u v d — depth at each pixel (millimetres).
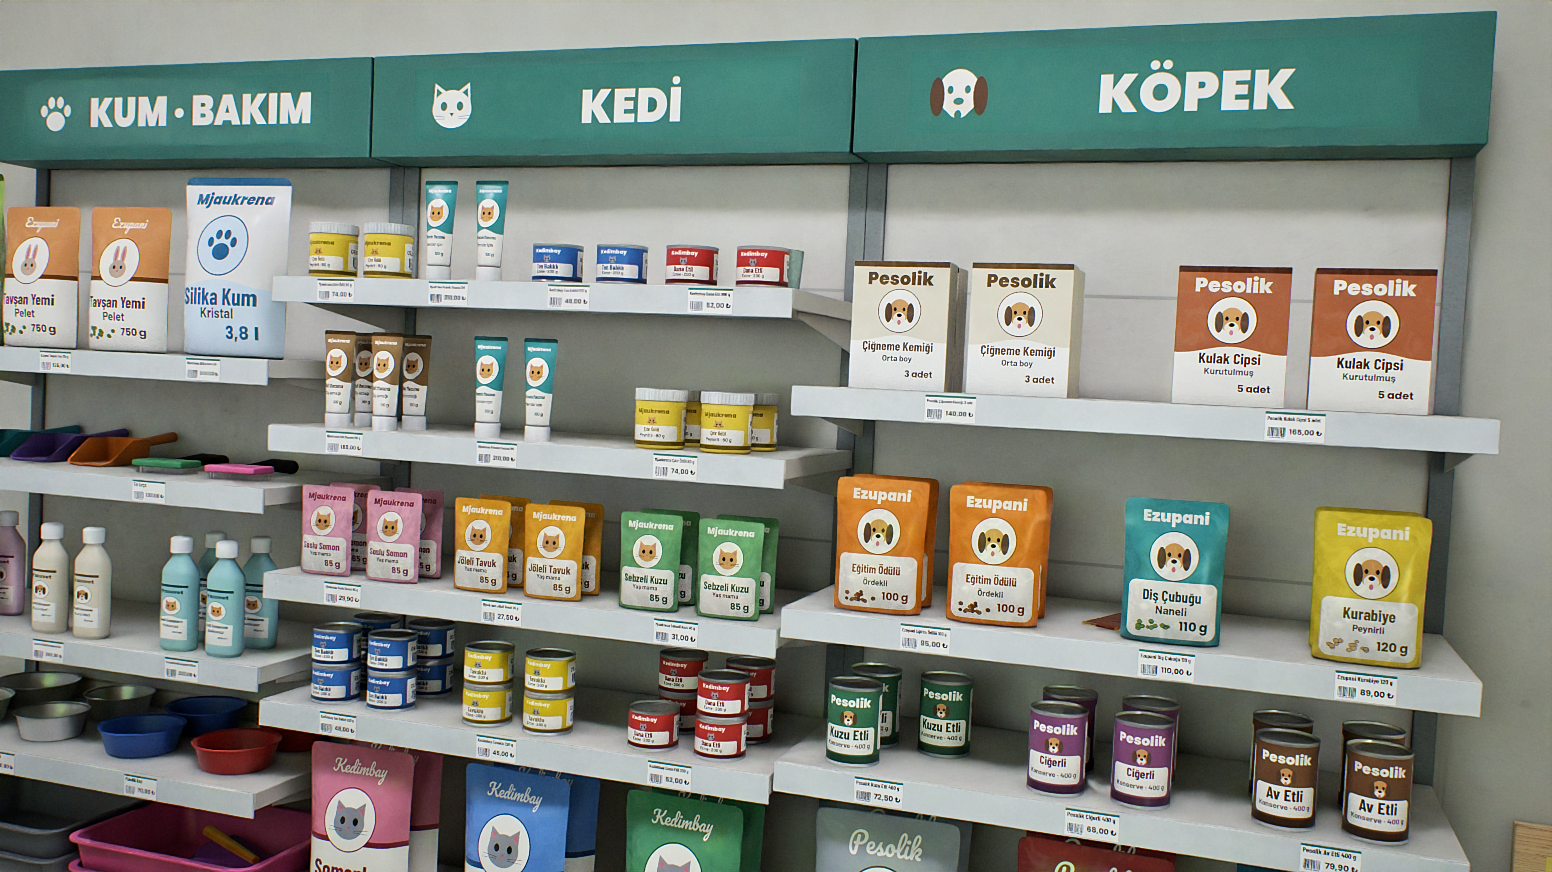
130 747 2242
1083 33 1883
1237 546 1935
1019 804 1704
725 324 2186
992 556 1733
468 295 1950
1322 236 1887
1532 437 1838
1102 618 1808
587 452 1893
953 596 1758
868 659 2121
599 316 2261
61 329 2256
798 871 2169
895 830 1825
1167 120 1848
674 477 1849
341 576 2075
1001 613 1732
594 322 2264
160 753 2272
